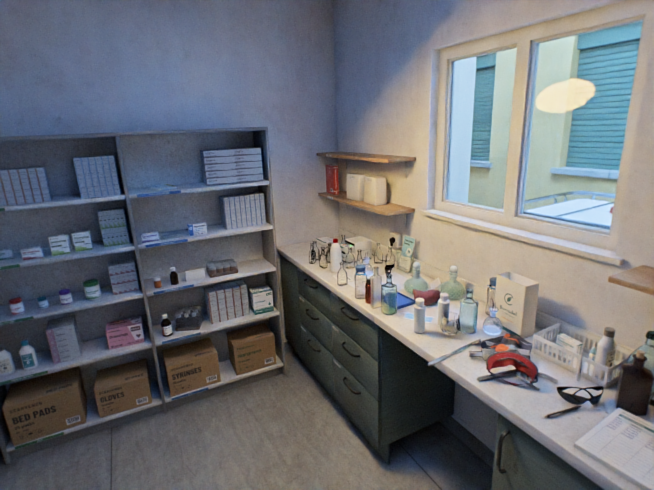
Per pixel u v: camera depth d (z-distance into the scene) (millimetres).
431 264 2328
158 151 2521
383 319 1854
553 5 1480
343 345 2302
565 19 1503
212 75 2583
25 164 2231
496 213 1926
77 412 2417
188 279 2585
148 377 2657
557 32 1536
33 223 2310
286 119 2871
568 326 1572
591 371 1413
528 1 1562
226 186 2501
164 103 2495
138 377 2550
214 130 2386
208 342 2878
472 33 1819
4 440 2278
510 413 1245
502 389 1341
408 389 2121
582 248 1526
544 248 1669
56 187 2321
